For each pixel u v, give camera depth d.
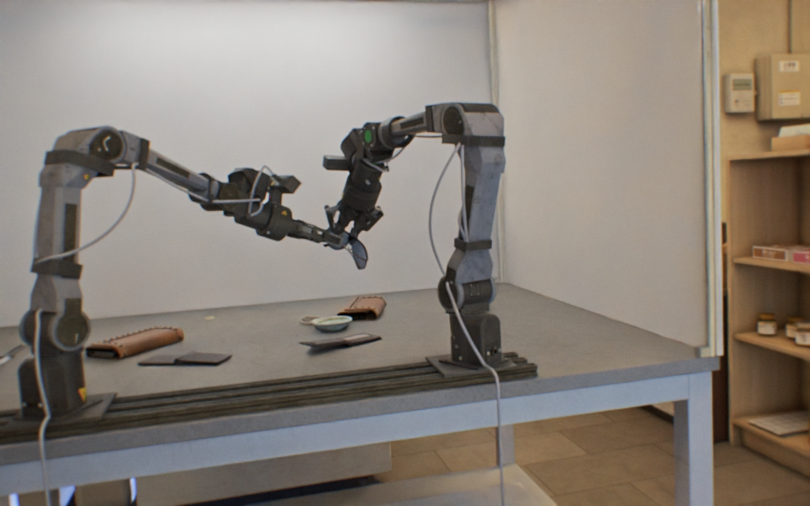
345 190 1.410
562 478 2.691
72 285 1.019
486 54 2.219
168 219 2.023
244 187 1.343
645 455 2.867
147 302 2.026
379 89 2.144
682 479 1.276
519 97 2.050
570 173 1.761
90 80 1.946
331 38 2.098
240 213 1.325
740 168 2.830
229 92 2.038
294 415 1.059
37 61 1.910
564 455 2.913
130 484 2.661
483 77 2.223
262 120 2.066
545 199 1.923
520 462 2.866
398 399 1.097
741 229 2.853
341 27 2.102
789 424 2.775
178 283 2.043
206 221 2.049
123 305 2.011
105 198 1.978
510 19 2.074
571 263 1.793
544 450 2.979
